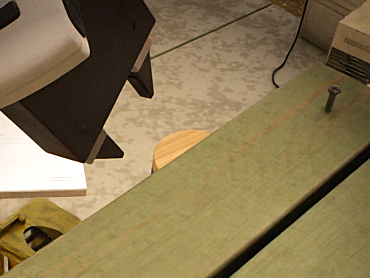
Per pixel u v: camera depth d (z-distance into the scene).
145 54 0.560
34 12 0.396
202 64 2.584
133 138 2.294
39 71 0.398
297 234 0.437
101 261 0.411
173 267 0.412
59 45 0.392
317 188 0.468
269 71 2.588
